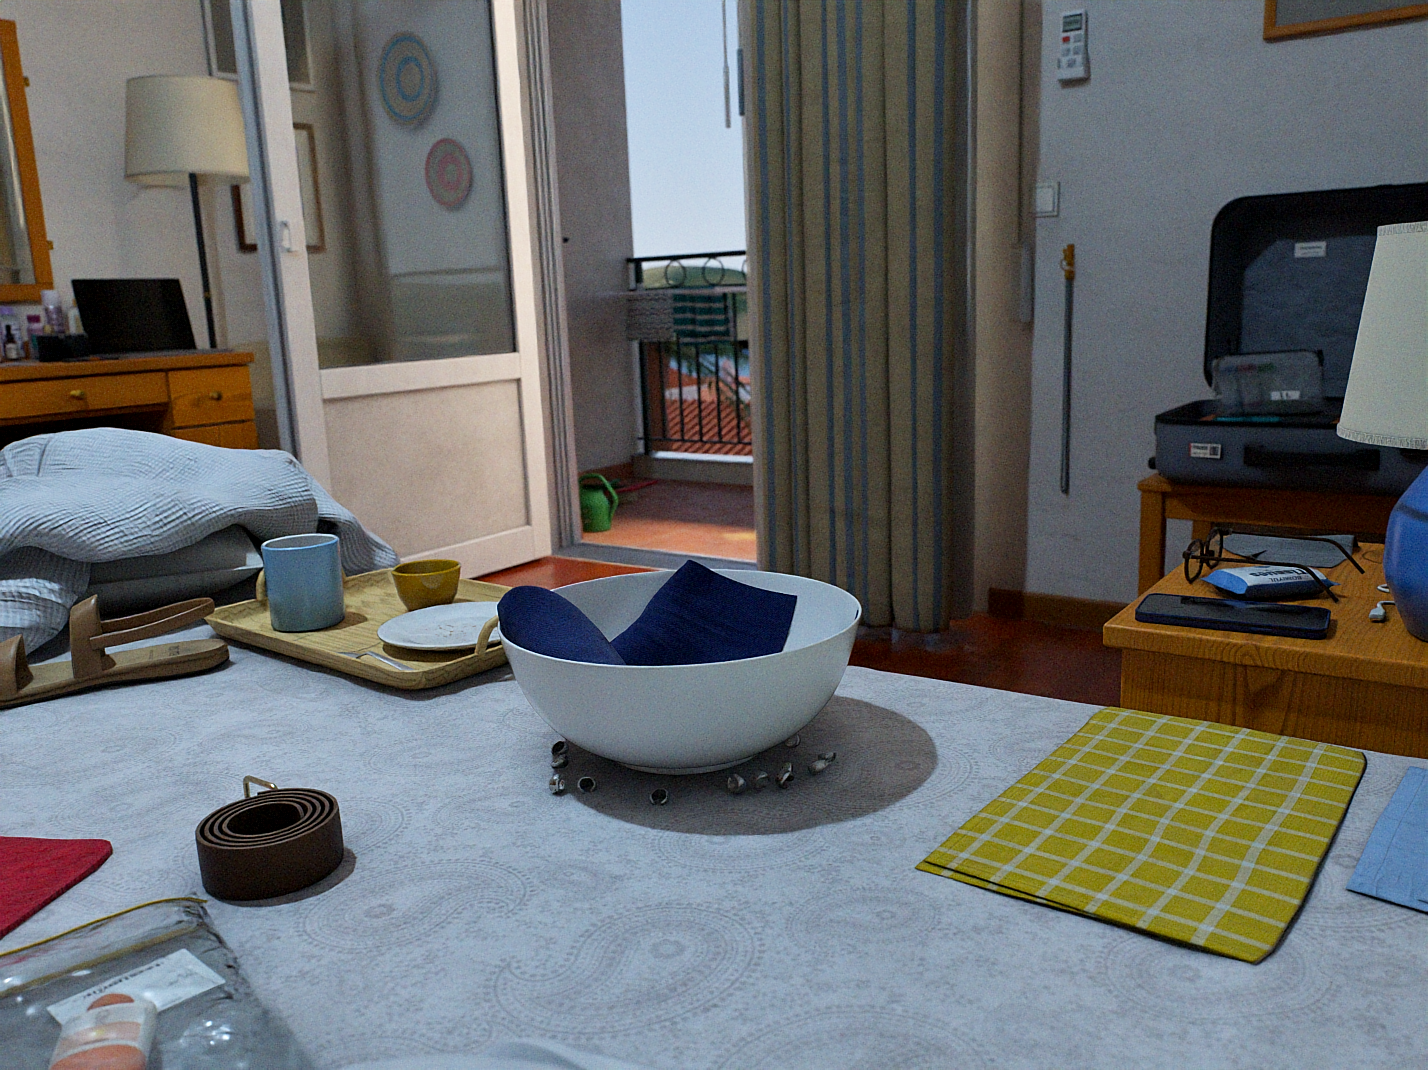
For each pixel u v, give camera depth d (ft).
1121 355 9.095
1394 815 2.455
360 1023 1.891
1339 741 3.092
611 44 17.619
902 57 8.264
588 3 17.140
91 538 4.126
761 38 8.848
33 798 2.857
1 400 9.174
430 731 3.216
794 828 2.525
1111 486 9.327
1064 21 8.819
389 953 2.090
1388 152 7.836
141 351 10.896
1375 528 6.851
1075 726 3.045
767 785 2.751
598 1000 1.930
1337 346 8.156
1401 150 7.791
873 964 2.000
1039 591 9.842
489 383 12.068
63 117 11.317
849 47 8.483
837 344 8.963
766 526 9.602
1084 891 2.187
